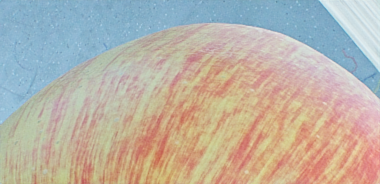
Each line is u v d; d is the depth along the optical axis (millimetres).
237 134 94
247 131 94
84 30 1458
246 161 91
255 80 103
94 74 108
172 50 110
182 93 99
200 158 91
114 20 1427
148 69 104
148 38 121
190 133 93
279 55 113
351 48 1229
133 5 1407
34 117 104
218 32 121
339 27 1236
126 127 95
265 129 95
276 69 108
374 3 338
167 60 106
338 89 109
